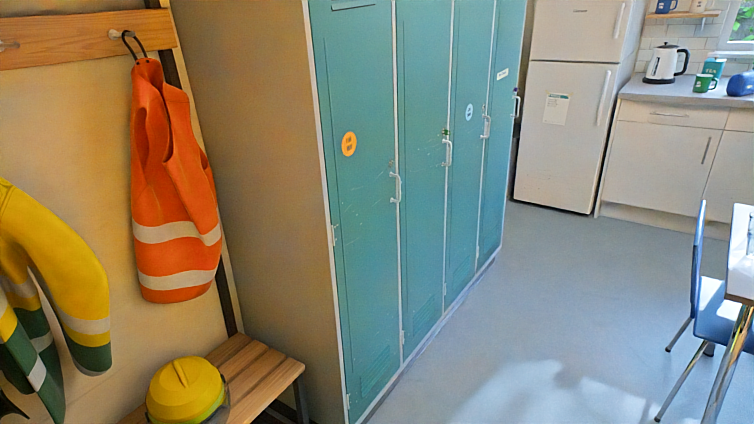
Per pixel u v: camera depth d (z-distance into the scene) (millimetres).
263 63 1291
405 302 1999
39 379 1153
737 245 1791
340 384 1709
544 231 3372
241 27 1283
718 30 3217
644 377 2200
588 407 2061
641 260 3019
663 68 3158
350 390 1767
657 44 3410
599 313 2585
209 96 1472
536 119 3416
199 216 1390
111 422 1559
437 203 2045
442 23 1725
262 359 1743
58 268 1078
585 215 3561
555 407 2062
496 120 2412
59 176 1267
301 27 1172
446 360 2308
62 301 1140
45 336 1238
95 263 1134
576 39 3087
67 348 1388
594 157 3305
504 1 2142
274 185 1473
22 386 1168
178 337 1688
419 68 1661
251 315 1866
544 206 3715
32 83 1180
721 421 2004
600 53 3046
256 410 1550
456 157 2103
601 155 3314
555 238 3283
